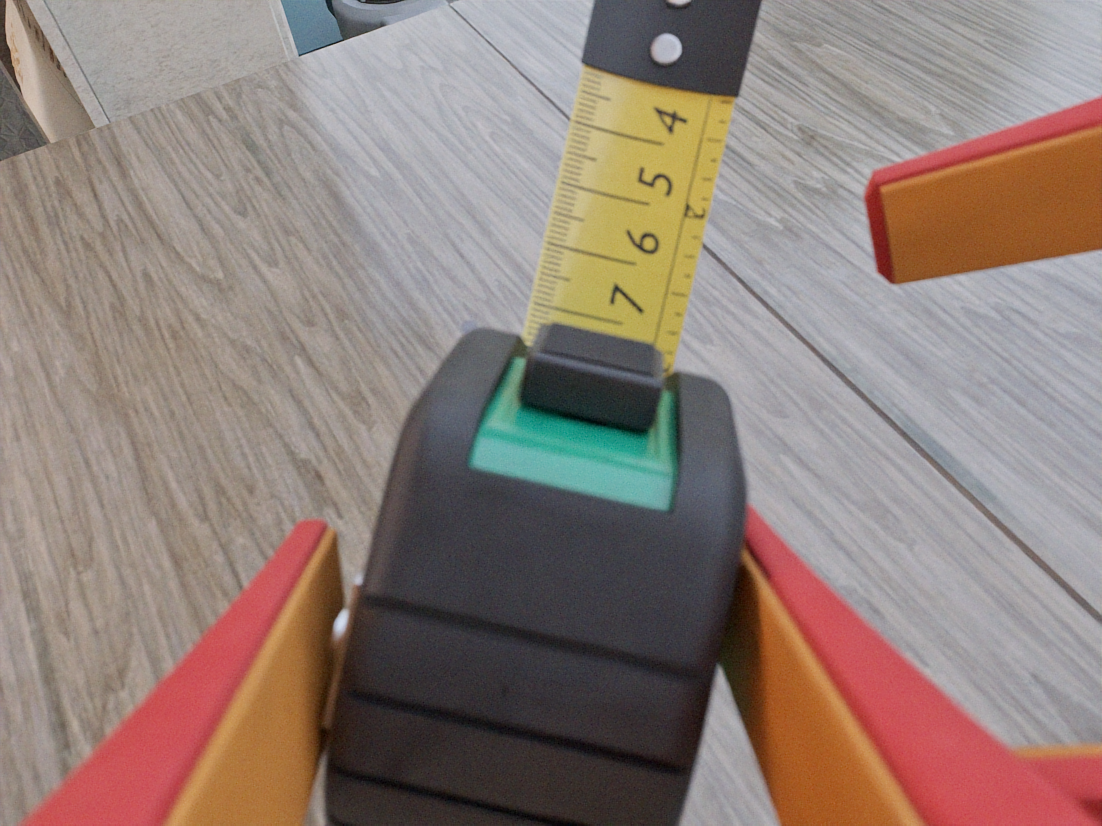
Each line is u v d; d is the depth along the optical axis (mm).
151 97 799
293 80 413
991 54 381
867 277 306
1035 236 133
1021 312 291
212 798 64
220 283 330
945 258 138
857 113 363
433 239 336
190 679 74
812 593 85
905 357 283
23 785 222
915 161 130
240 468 277
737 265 315
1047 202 129
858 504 252
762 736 91
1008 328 287
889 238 136
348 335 309
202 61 800
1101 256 303
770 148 354
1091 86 362
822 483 257
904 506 250
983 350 282
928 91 369
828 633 78
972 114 357
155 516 268
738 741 214
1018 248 135
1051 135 123
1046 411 266
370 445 278
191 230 351
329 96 402
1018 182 127
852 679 71
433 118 385
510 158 363
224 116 399
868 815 62
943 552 241
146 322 321
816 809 74
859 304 299
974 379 276
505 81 398
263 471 275
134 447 285
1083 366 275
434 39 425
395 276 325
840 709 69
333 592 106
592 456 95
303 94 405
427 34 429
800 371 283
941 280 302
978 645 224
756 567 94
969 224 133
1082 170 125
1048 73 369
